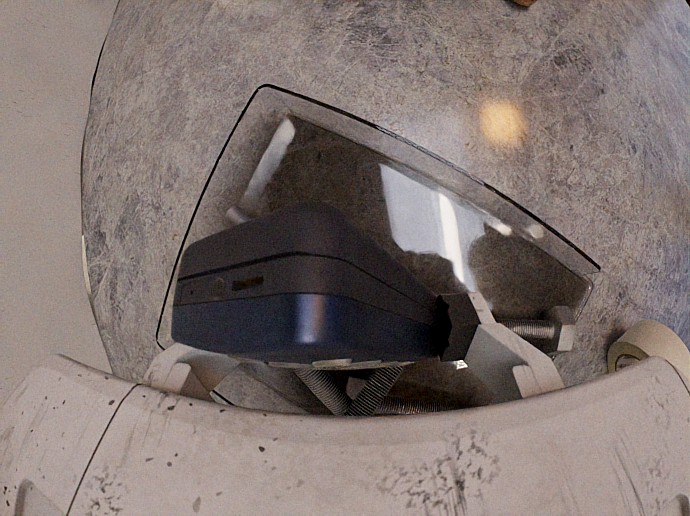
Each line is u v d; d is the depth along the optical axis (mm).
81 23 212
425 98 213
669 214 170
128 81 268
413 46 210
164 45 255
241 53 237
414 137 217
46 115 205
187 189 255
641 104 167
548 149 198
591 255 196
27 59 138
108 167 278
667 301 176
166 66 255
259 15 231
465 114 209
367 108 222
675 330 172
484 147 208
